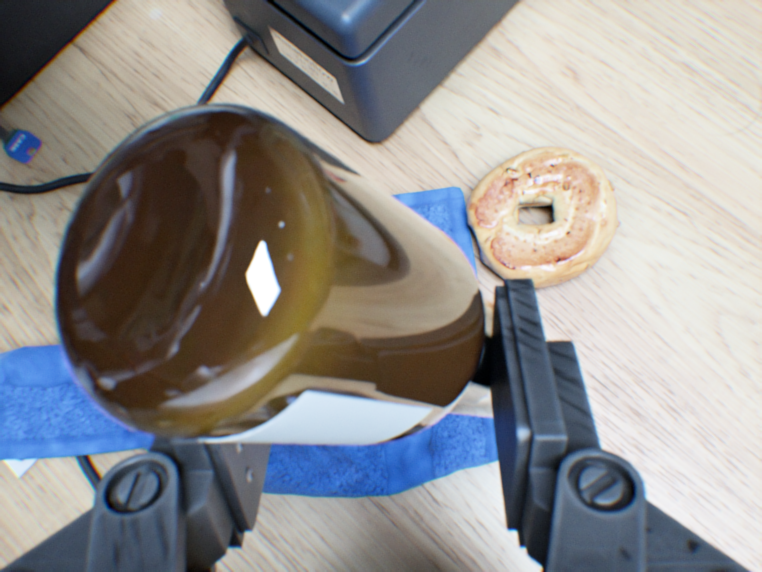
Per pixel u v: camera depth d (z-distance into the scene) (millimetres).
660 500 385
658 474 389
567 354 122
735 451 387
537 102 457
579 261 396
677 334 408
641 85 452
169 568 88
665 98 448
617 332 412
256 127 78
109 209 84
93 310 81
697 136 438
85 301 82
